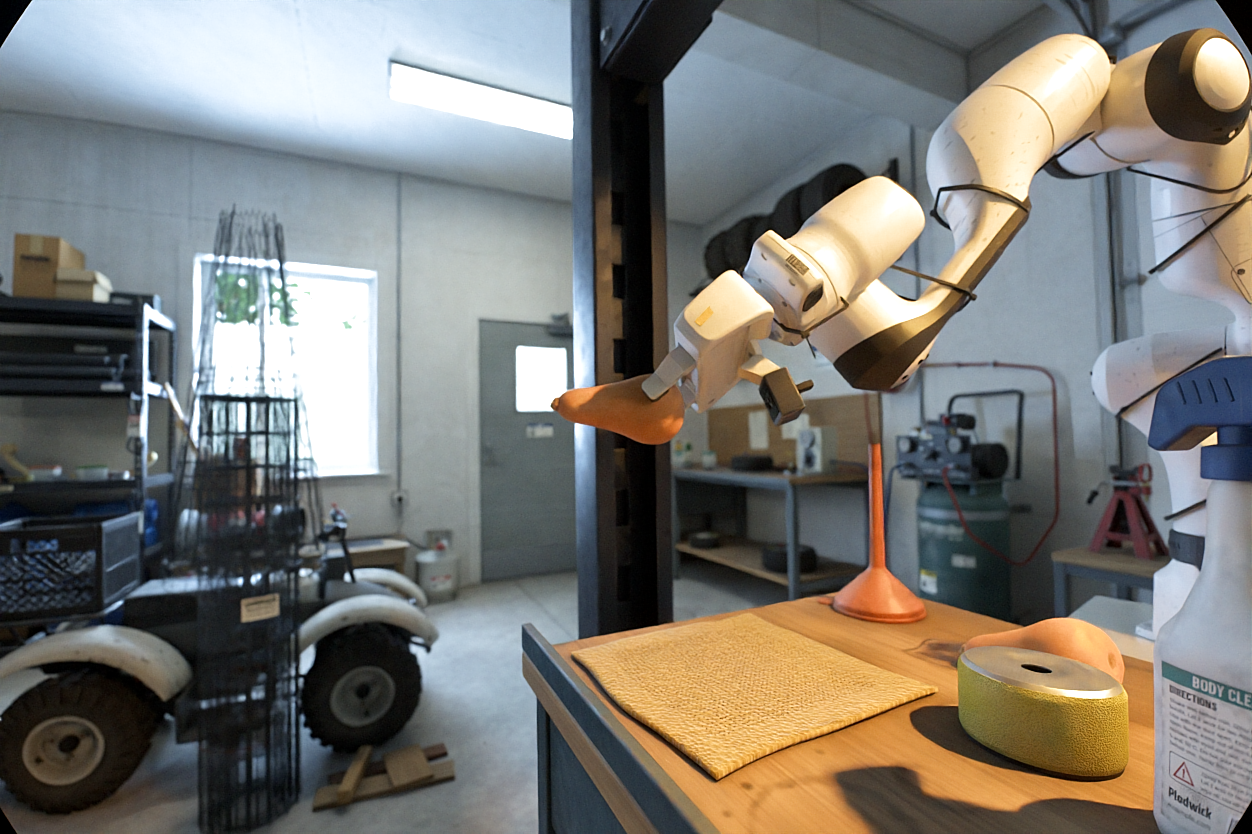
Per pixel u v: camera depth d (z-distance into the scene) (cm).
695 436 493.6
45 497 306.5
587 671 52.9
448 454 402.0
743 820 31.8
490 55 274.2
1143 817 30.9
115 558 182.3
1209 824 26.0
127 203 326.2
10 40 241.6
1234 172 55.3
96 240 319.4
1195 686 27.3
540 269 436.3
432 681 242.3
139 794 164.5
